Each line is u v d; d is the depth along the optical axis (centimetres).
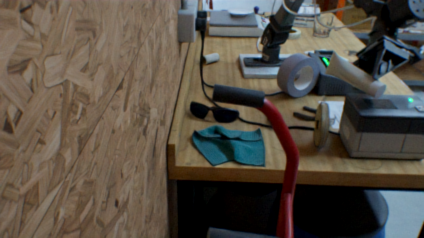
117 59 42.0
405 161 92.8
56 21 25.9
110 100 39.6
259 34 176.7
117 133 42.9
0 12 19.2
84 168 32.4
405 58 88.6
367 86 88.1
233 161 91.1
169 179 96.8
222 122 107.1
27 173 22.5
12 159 20.8
